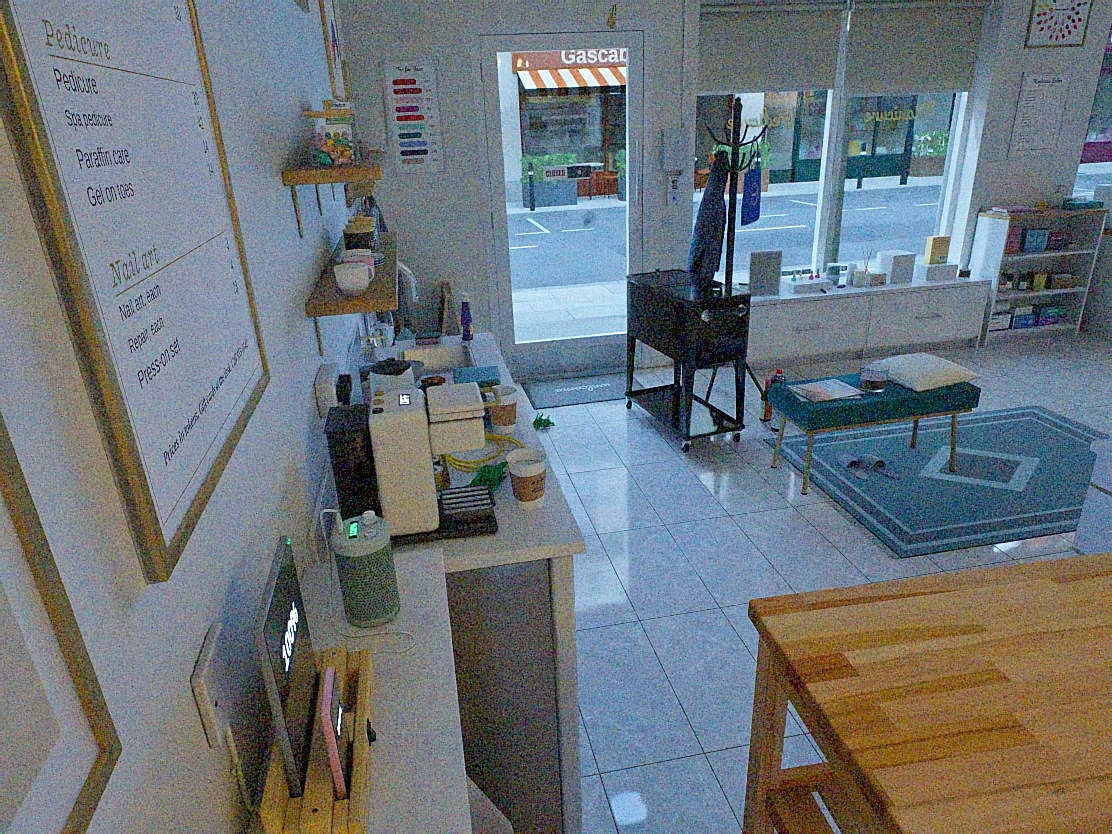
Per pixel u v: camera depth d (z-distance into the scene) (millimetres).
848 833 1222
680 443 3961
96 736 461
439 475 1647
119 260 586
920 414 3303
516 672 1521
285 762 742
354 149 1797
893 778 848
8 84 452
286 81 1702
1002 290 5259
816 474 3546
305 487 1353
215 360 822
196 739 667
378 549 1043
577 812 1743
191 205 798
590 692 2274
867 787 851
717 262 4360
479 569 1409
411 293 4672
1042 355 5040
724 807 1877
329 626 1092
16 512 398
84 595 494
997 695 959
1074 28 4834
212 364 809
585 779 1976
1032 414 4100
